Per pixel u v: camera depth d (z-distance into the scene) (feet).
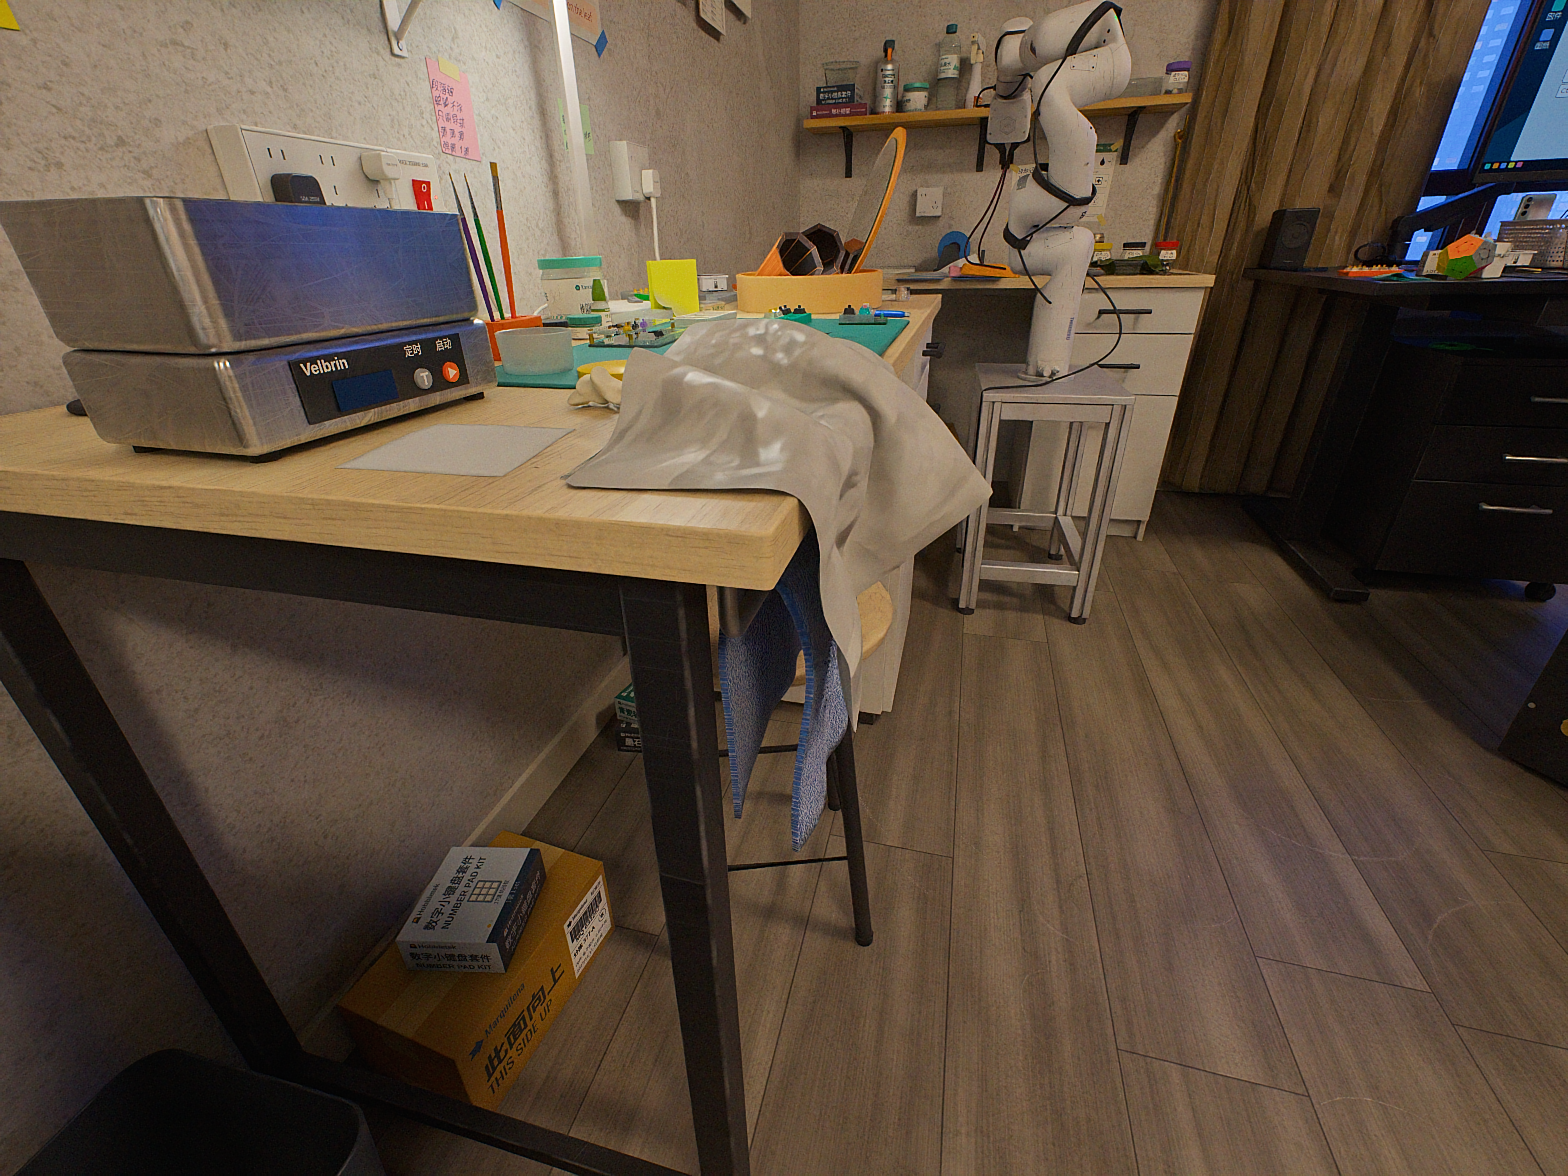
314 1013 2.464
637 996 2.765
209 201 0.972
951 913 3.078
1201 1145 2.287
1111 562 6.368
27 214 0.984
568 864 2.837
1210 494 7.985
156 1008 1.946
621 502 0.913
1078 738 4.137
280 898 2.284
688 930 1.252
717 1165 1.631
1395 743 4.054
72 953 1.740
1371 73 6.001
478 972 2.423
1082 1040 2.586
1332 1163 2.241
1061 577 5.210
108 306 1.017
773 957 2.904
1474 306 4.948
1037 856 3.353
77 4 1.573
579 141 3.057
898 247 7.754
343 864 2.518
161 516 1.061
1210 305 7.114
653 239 4.401
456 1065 2.183
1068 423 6.446
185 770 1.953
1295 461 7.487
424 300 1.347
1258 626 5.282
